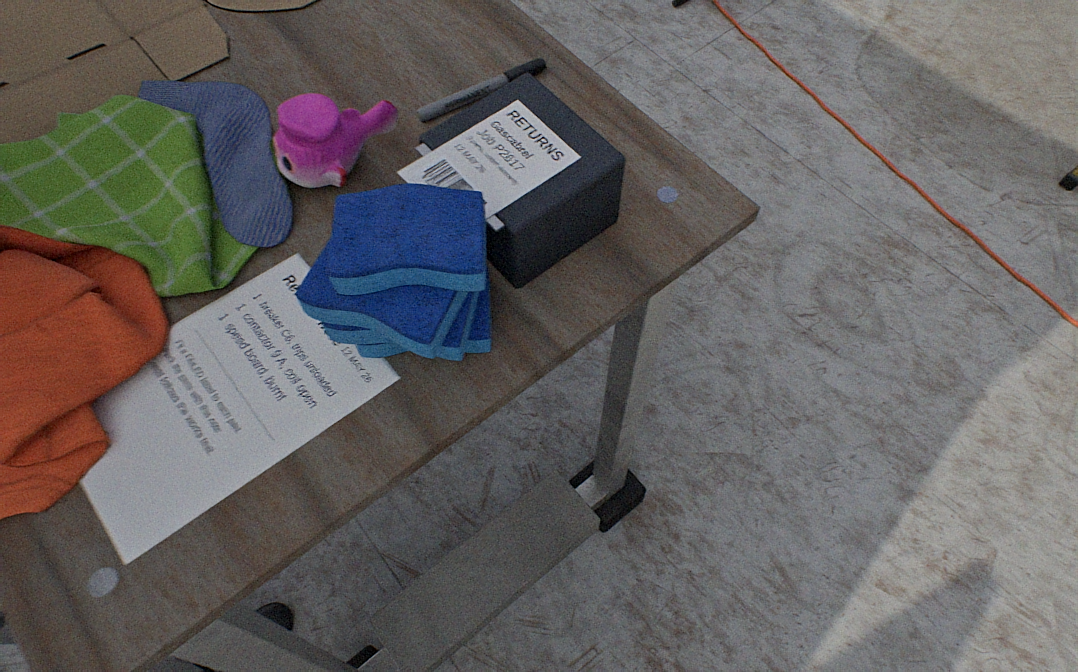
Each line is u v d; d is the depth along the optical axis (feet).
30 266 1.831
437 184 1.806
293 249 2.029
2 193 2.067
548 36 2.414
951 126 5.720
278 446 1.754
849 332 4.896
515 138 1.873
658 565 4.200
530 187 1.796
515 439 4.576
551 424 4.620
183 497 1.700
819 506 4.348
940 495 4.371
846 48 6.151
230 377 1.844
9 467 1.712
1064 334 4.859
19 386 1.707
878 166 5.557
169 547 1.648
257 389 1.824
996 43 6.111
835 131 5.732
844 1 6.414
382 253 1.582
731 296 5.048
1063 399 4.647
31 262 1.841
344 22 2.459
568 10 6.459
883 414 4.616
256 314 1.930
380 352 1.834
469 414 1.783
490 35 2.421
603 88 2.300
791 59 6.111
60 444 1.717
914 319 4.933
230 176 2.133
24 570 1.635
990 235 5.237
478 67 2.354
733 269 5.153
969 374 4.736
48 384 1.721
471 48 2.395
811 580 4.152
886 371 4.756
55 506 1.699
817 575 4.165
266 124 2.237
